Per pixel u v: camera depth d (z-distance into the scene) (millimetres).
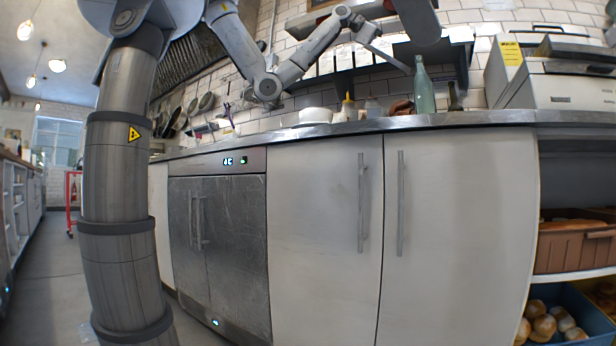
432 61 993
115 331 212
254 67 667
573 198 636
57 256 1210
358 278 551
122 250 243
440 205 466
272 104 1458
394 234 514
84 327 593
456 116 435
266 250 705
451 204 454
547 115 328
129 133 268
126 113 259
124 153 262
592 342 224
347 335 553
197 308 936
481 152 424
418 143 495
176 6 308
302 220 638
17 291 493
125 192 263
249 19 1609
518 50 517
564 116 305
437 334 438
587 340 236
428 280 466
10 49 985
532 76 383
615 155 460
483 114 405
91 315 222
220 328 848
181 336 810
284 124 1477
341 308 568
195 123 2029
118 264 235
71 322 576
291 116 1453
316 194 620
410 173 502
